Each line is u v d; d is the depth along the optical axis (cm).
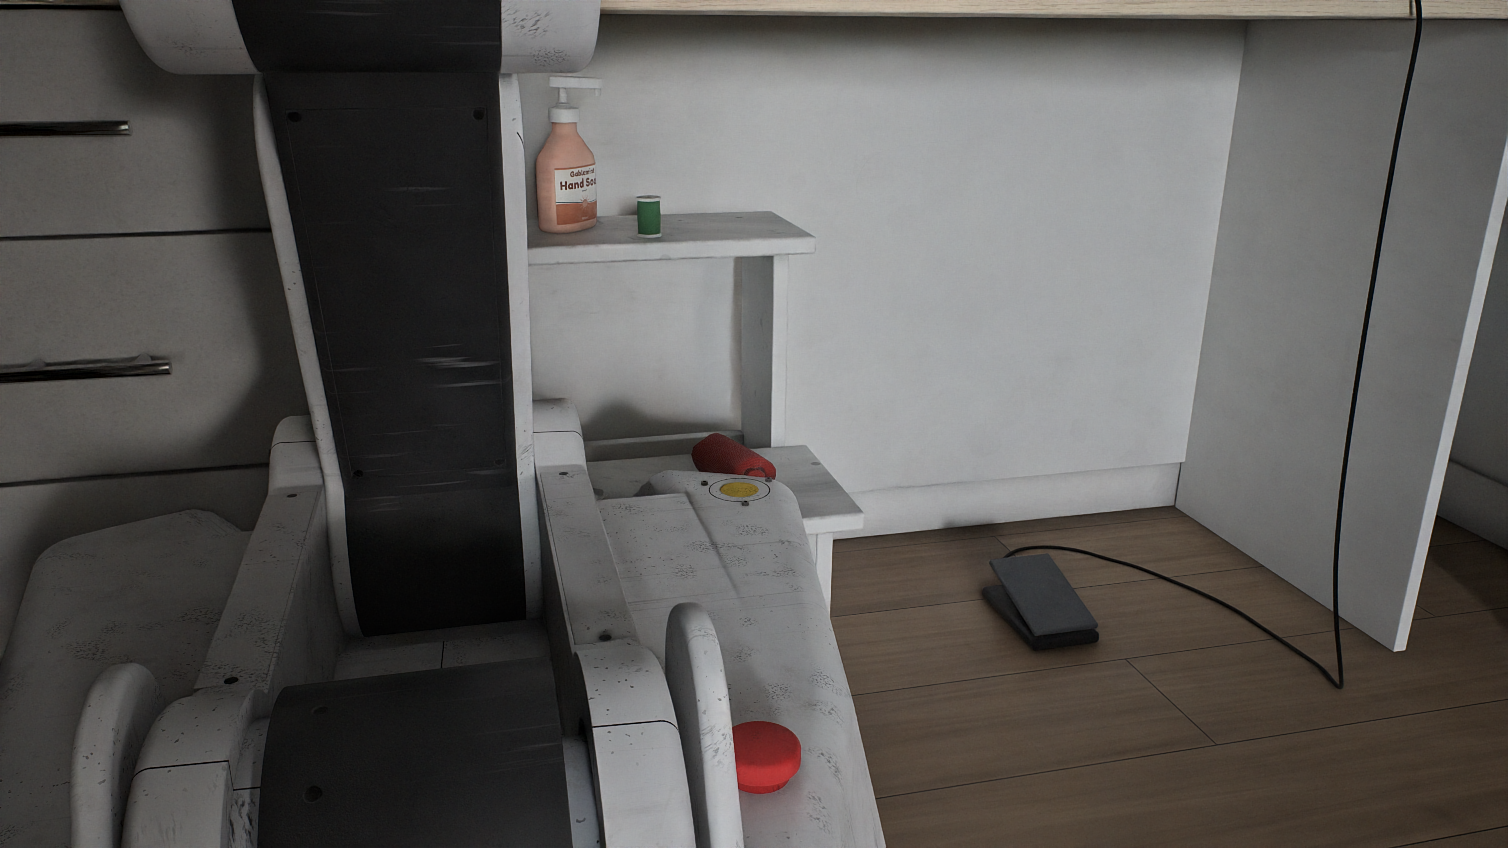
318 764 42.1
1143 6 102.3
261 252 92.4
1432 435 132.1
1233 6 104.4
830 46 144.5
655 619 69.6
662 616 70.0
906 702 129.2
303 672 59.6
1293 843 107.3
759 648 66.5
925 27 146.7
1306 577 154.1
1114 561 163.0
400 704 44.9
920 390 163.5
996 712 127.4
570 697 56.5
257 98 56.8
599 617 56.3
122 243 89.7
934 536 171.1
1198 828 109.2
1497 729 125.0
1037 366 166.8
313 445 73.9
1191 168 162.4
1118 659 138.2
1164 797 113.6
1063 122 155.5
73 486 94.7
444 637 82.8
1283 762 119.1
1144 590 155.2
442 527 73.4
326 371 65.3
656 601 71.8
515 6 49.8
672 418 155.7
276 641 54.1
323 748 42.7
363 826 40.9
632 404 153.7
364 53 51.2
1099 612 149.3
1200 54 157.1
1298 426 153.5
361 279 61.6
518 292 65.3
